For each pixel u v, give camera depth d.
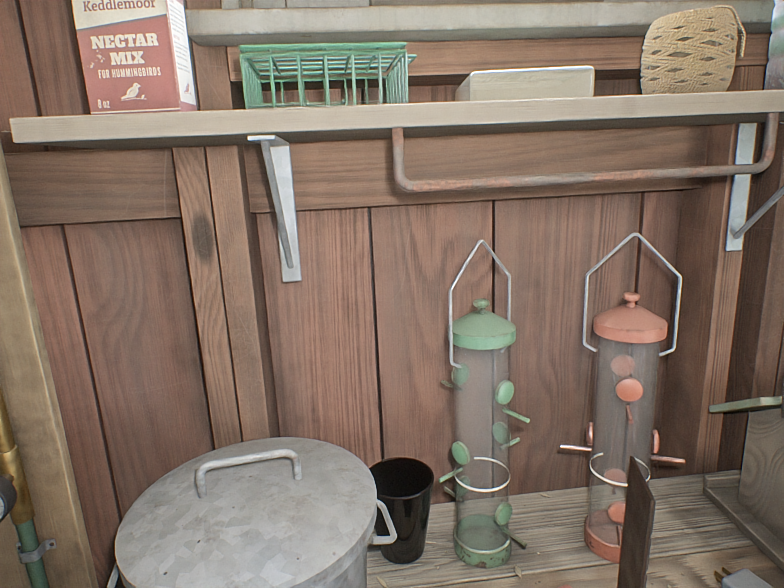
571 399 0.852
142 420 0.776
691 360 0.791
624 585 0.562
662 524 0.695
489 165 0.698
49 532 0.681
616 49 0.637
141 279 0.727
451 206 0.751
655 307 0.828
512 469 0.871
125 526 0.472
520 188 0.711
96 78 0.485
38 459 0.656
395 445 0.833
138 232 0.712
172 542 0.439
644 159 0.721
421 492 0.613
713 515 0.707
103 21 0.473
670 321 0.837
